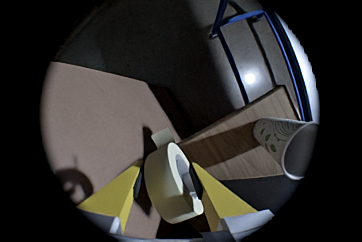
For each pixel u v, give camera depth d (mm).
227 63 1042
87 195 136
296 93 830
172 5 1015
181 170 105
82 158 159
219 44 1025
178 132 678
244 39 991
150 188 69
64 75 197
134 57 1132
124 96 365
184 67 1092
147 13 1052
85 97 223
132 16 1072
